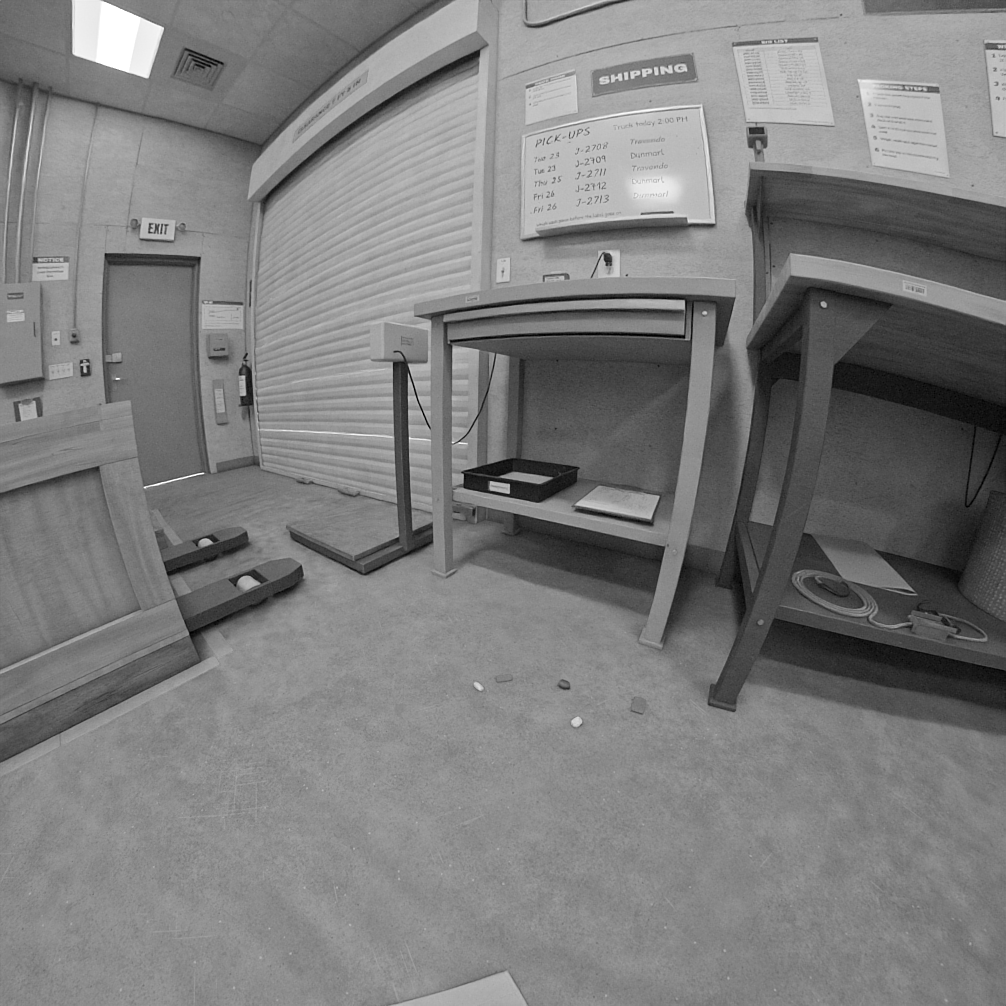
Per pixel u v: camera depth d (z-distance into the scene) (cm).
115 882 20.1
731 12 41.2
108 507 49.4
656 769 53.3
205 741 51.0
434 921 29.8
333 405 215.2
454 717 67.0
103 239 136.3
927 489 71.7
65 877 16.4
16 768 25.4
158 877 24.2
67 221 105.6
